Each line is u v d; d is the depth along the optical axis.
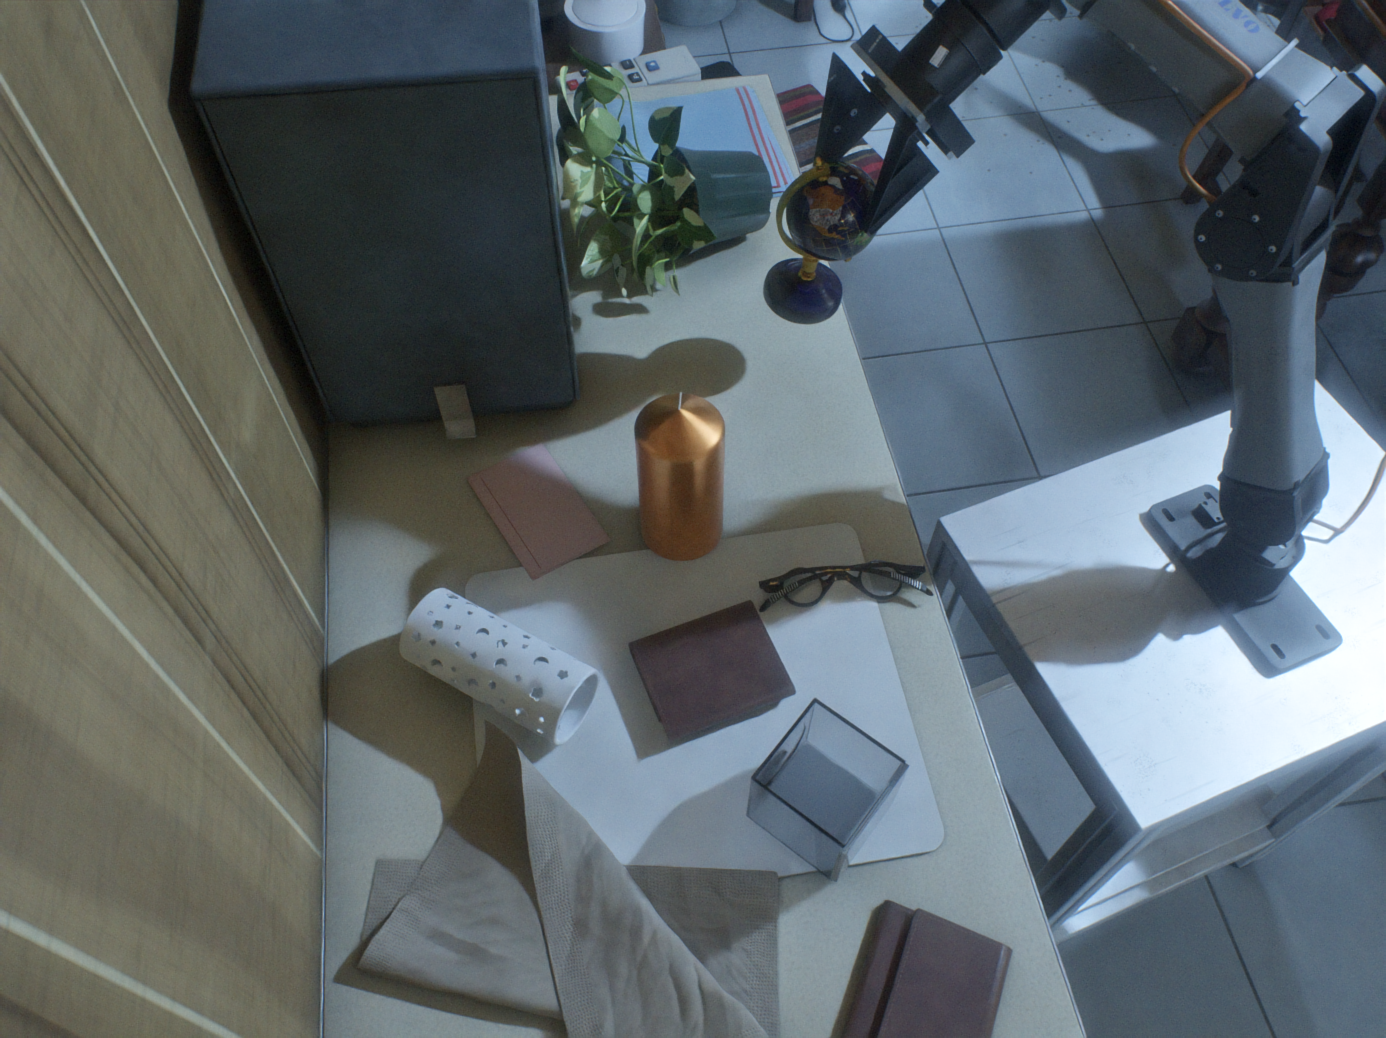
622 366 1.080
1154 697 0.997
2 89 0.497
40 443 0.482
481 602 0.937
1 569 0.436
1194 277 2.178
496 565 0.960
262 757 0.720
